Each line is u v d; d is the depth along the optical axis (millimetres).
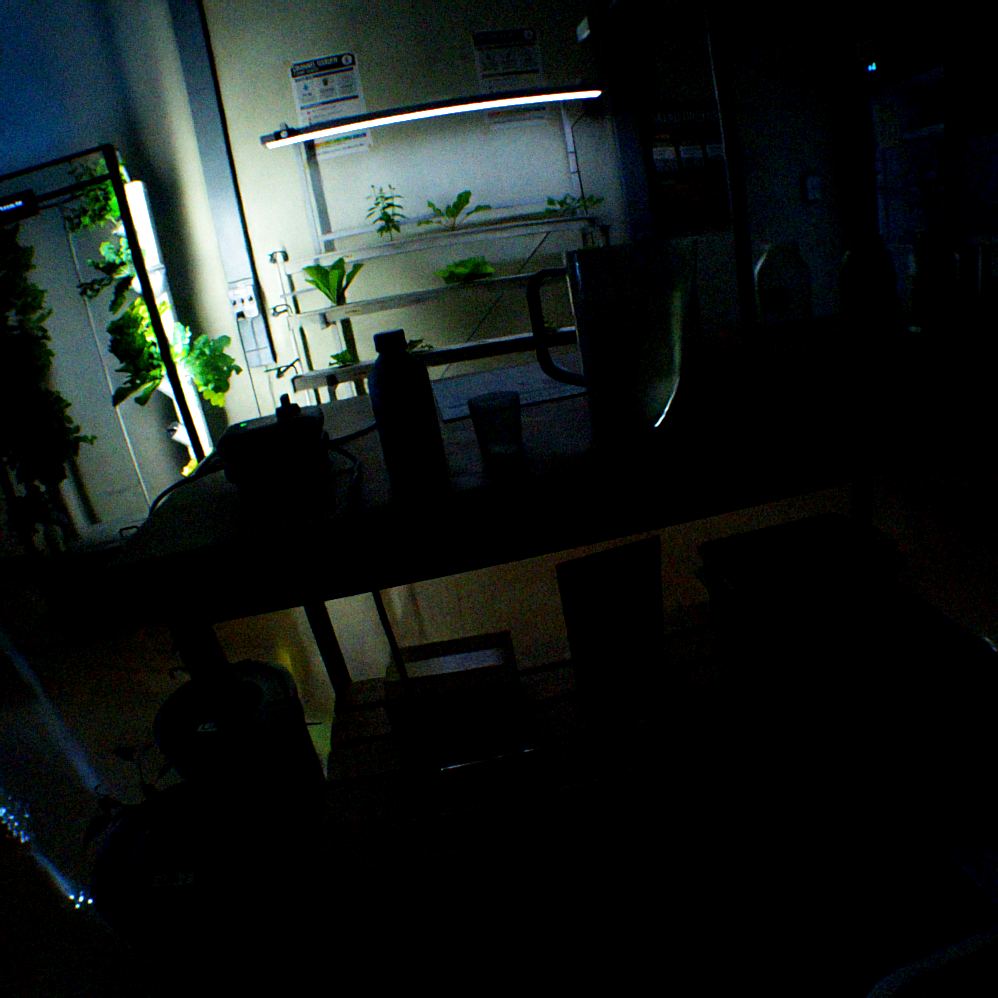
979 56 1926
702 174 2661
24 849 1152
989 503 1891
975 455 2270
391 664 1069
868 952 742
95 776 1372
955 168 2078
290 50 2224
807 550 1272
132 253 1808
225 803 927
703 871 955
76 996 844
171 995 839
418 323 2748
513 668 1006
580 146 2560
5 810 1271
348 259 2436
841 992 710
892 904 806
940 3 1911
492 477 589
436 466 633
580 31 682
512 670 1002
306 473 707
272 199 2449
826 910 828
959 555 1652
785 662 1076
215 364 2083
